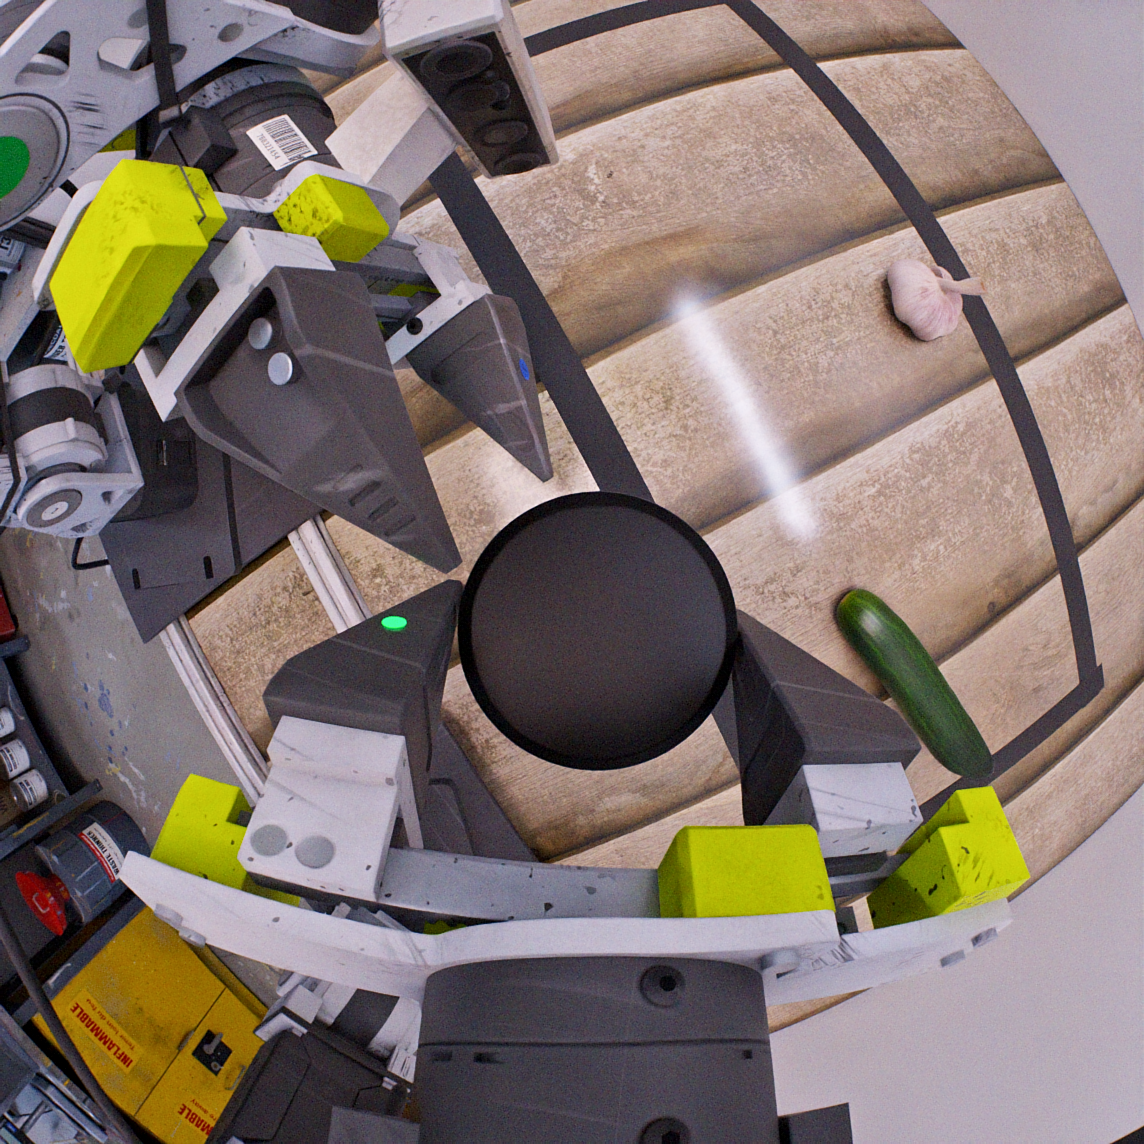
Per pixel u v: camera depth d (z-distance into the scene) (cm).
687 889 6.8
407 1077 19.3
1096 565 33.5
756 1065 5.2
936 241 30.9
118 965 98.8
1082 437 32.1
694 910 6.5
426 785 11.2
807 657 12.5
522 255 33.0
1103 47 12.5
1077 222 28.9
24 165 5.5
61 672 127.8
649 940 6.0
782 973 6.4
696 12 28.7
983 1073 23.3
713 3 28.4
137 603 35.2
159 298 6.7
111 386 25.2
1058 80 20.0
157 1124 66.5
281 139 10.0
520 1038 5.1
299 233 9.8
